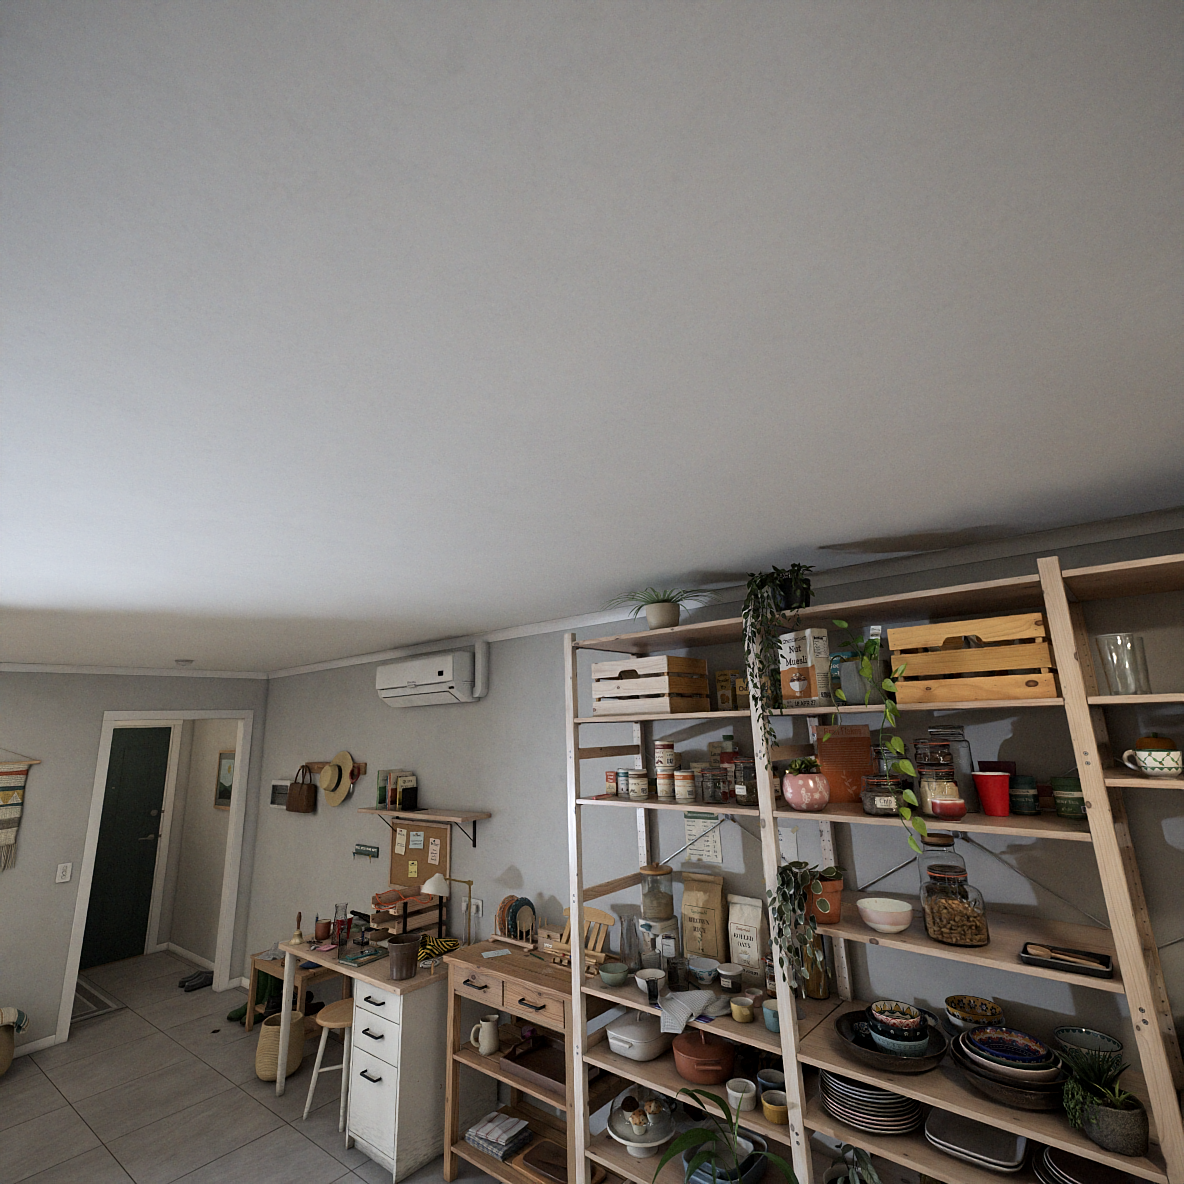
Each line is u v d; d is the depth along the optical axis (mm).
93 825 4691
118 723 6217
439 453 1386
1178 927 1844
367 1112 3061
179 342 983
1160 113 673
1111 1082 1590
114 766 6154
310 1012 4272
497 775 3688
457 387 1126
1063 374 1159
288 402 1162
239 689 5559
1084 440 1439
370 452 1372
